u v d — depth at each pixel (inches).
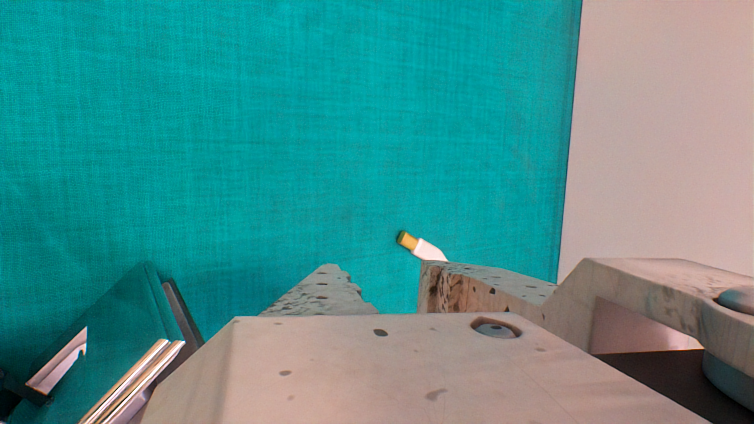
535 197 12.79
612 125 12.11
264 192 8.56
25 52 6.41
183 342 4.71
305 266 9.24
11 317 6.76
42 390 5.95
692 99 10.45
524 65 11.81
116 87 7.05
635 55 11.49
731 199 9.91
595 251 12.73
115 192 7.25
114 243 7.34
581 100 12.84
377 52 9.43
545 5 11.91
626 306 1.99
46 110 6.63
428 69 10.19
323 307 2.52
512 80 11.65
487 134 11.45
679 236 10.85
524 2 11.49
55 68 6.62
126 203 7.35
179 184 7.74
